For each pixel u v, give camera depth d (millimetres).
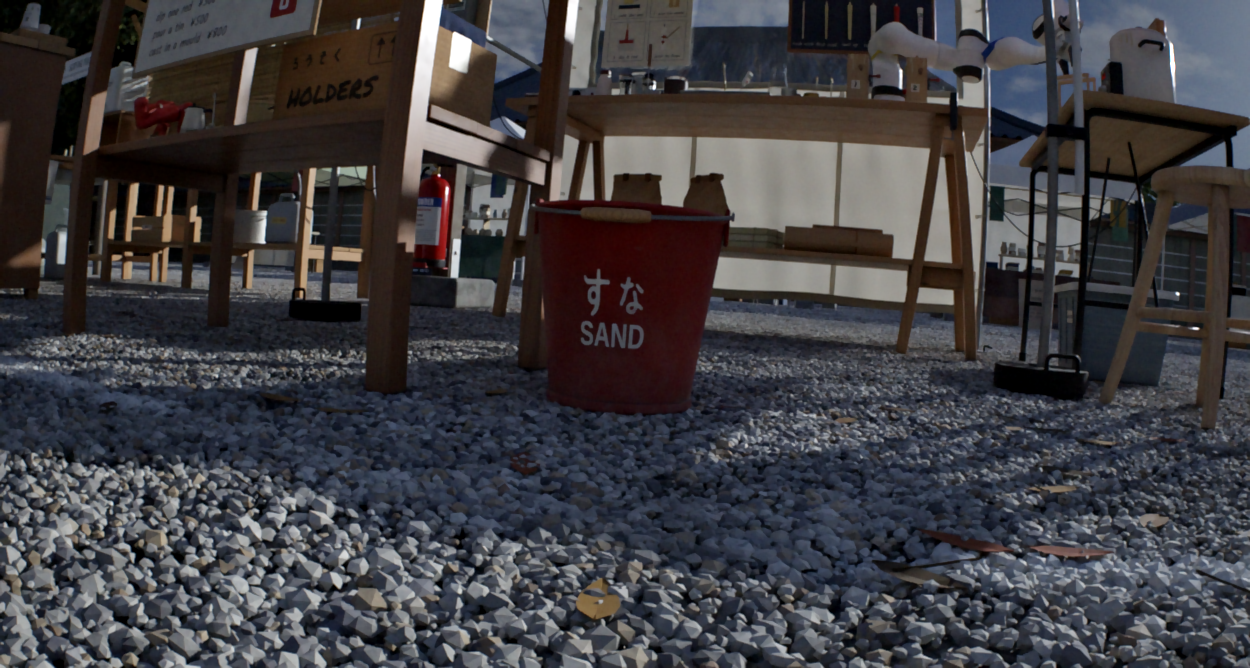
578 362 913
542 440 733
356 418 741
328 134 1047
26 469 444
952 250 2757
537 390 1053
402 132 885
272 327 1680
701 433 830
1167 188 1201
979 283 2847
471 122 1019
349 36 1054
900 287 2996
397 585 355
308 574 353
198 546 387
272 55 3891
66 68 4752
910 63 2435
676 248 889
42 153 1914
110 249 3755
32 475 435
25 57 1758
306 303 1937
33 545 297
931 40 2676
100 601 271
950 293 2925
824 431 880
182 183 1406
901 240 2989
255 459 561
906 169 2964
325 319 1949
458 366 1241
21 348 900
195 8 1021
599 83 2682
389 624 322
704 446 769
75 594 263
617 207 864
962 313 2754
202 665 238
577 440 784
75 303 1160
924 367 1907
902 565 422
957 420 993
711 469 676
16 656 197
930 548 474
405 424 765
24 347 933
